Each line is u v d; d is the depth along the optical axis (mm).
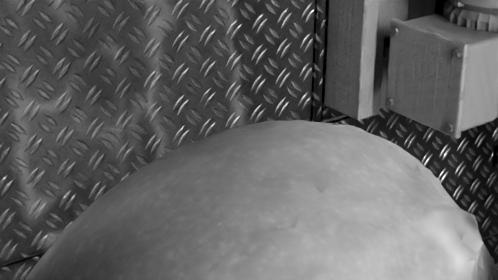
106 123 1362
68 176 1353
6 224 1320
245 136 123
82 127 1342
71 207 1371
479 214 1906
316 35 1532
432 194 121
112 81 1348
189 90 1426
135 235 114
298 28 1507
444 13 1488
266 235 108
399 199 117
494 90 1441
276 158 117
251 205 111
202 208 113
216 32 1422
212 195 114
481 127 1830
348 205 112
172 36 1381
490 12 1425
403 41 1451
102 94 1345
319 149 119
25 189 1320
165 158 127
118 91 1358
